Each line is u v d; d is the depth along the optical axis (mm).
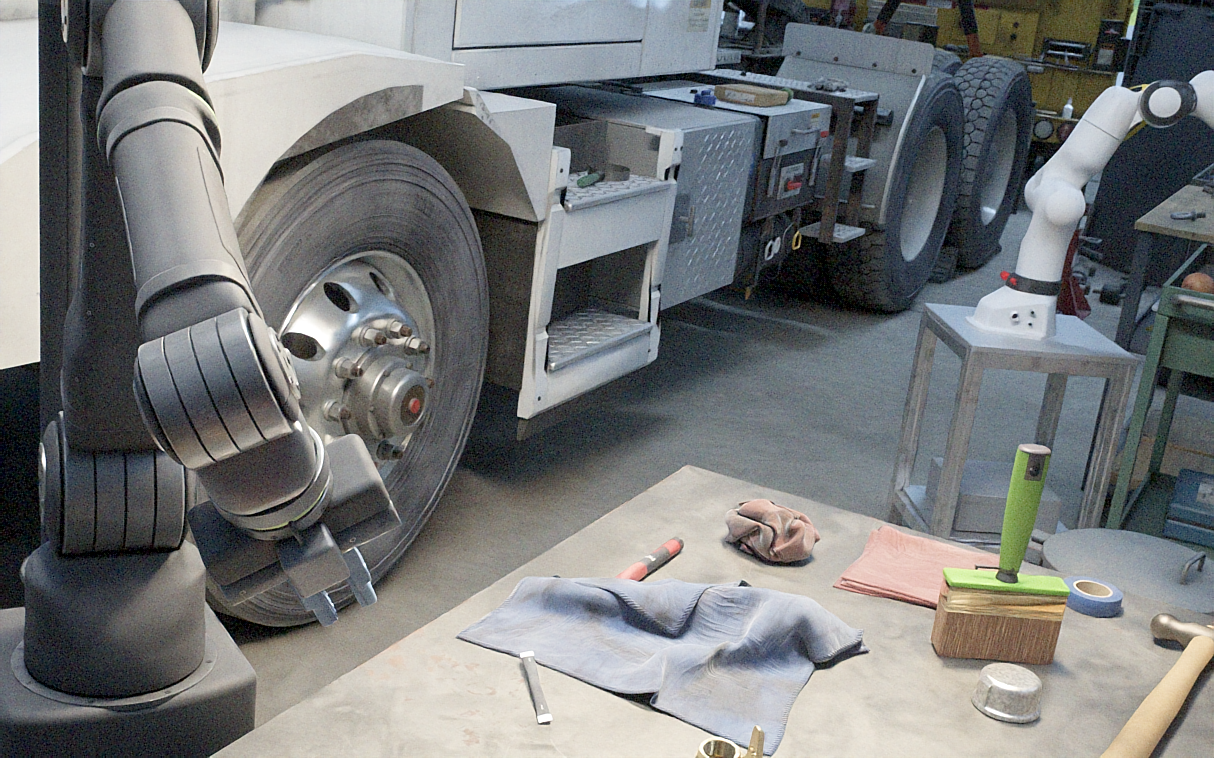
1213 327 3415
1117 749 1301
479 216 3563
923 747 1317
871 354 5837
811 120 5271
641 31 4102
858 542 1749
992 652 1490
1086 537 2871
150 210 862
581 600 1470
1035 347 3569
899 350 5943
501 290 3581
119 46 977
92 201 1099
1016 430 5107
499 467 4224
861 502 4284
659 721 1308
